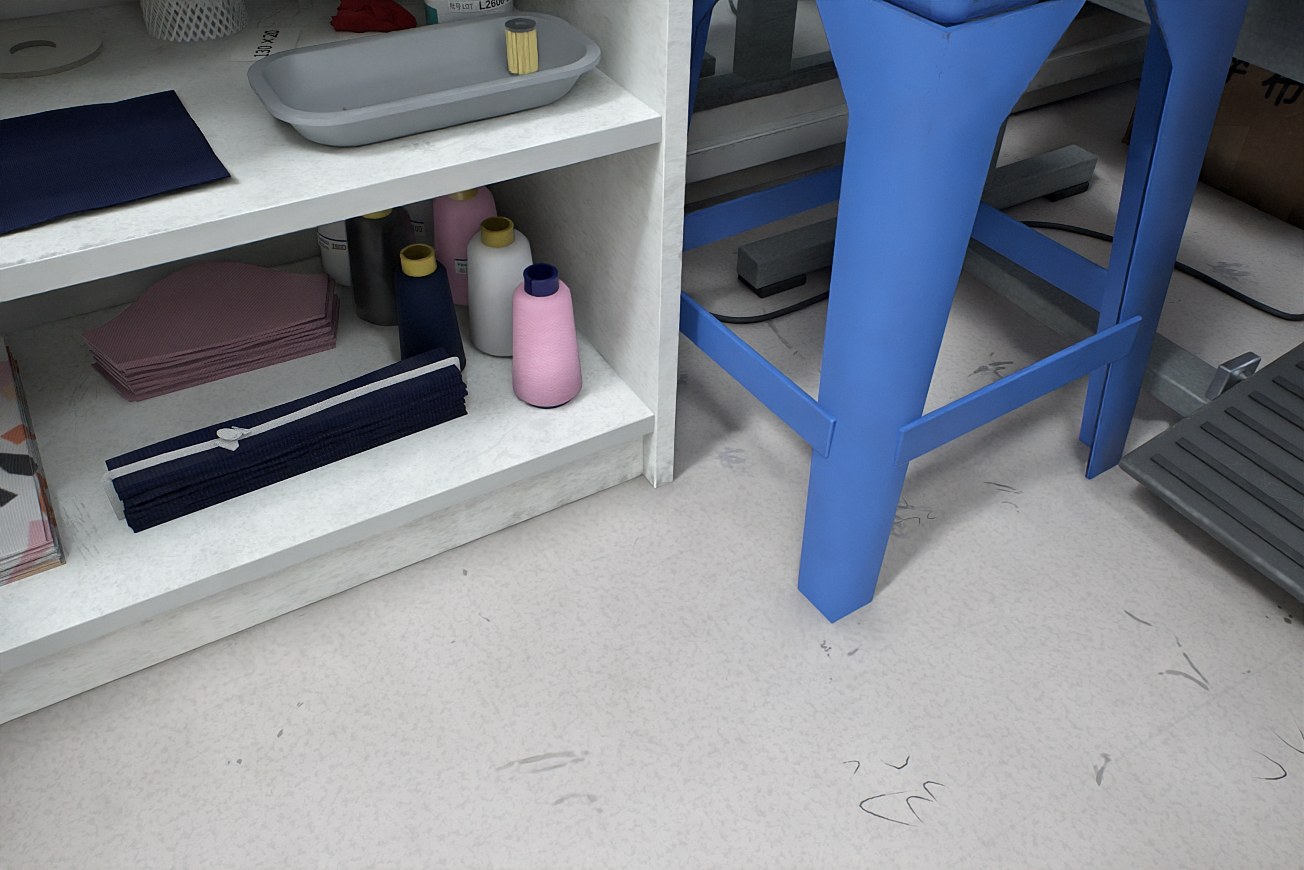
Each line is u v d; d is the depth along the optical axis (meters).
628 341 0.831
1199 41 0.659
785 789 0.674
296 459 0.765
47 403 0.831
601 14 0.696
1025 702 0.727
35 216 0.550
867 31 0.576
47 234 0.546
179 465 0.724
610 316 0.846
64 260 0.533
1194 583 0.812
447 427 0.816
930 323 0.653
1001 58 0.565
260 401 0.837
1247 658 0.759
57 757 0.685
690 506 0.867
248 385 0.852
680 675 0.739
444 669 0.740
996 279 1.030
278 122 0.652
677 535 0.842
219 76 0.703
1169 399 0.899
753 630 0.770
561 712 0.715
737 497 0.876
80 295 0.914
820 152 1.316
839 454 0.708
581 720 0.710
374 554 0.787
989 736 0.706
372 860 0.634
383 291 0.883
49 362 0.871
